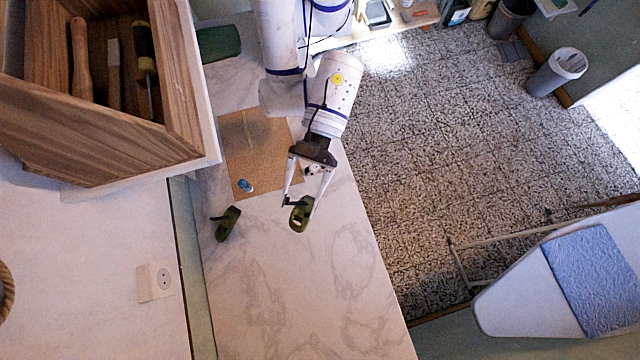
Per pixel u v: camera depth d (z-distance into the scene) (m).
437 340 1.267
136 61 0.474
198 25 1.145
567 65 1.906
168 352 0.593
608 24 1.651
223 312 0.822
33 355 0.344
